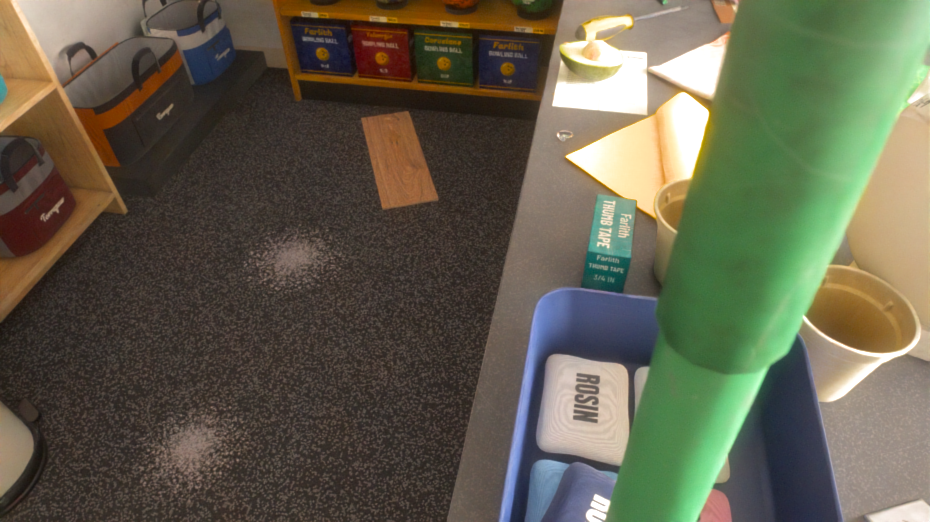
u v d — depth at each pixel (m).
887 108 0.084
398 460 1.489
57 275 1.942
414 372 1.667
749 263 0.101
